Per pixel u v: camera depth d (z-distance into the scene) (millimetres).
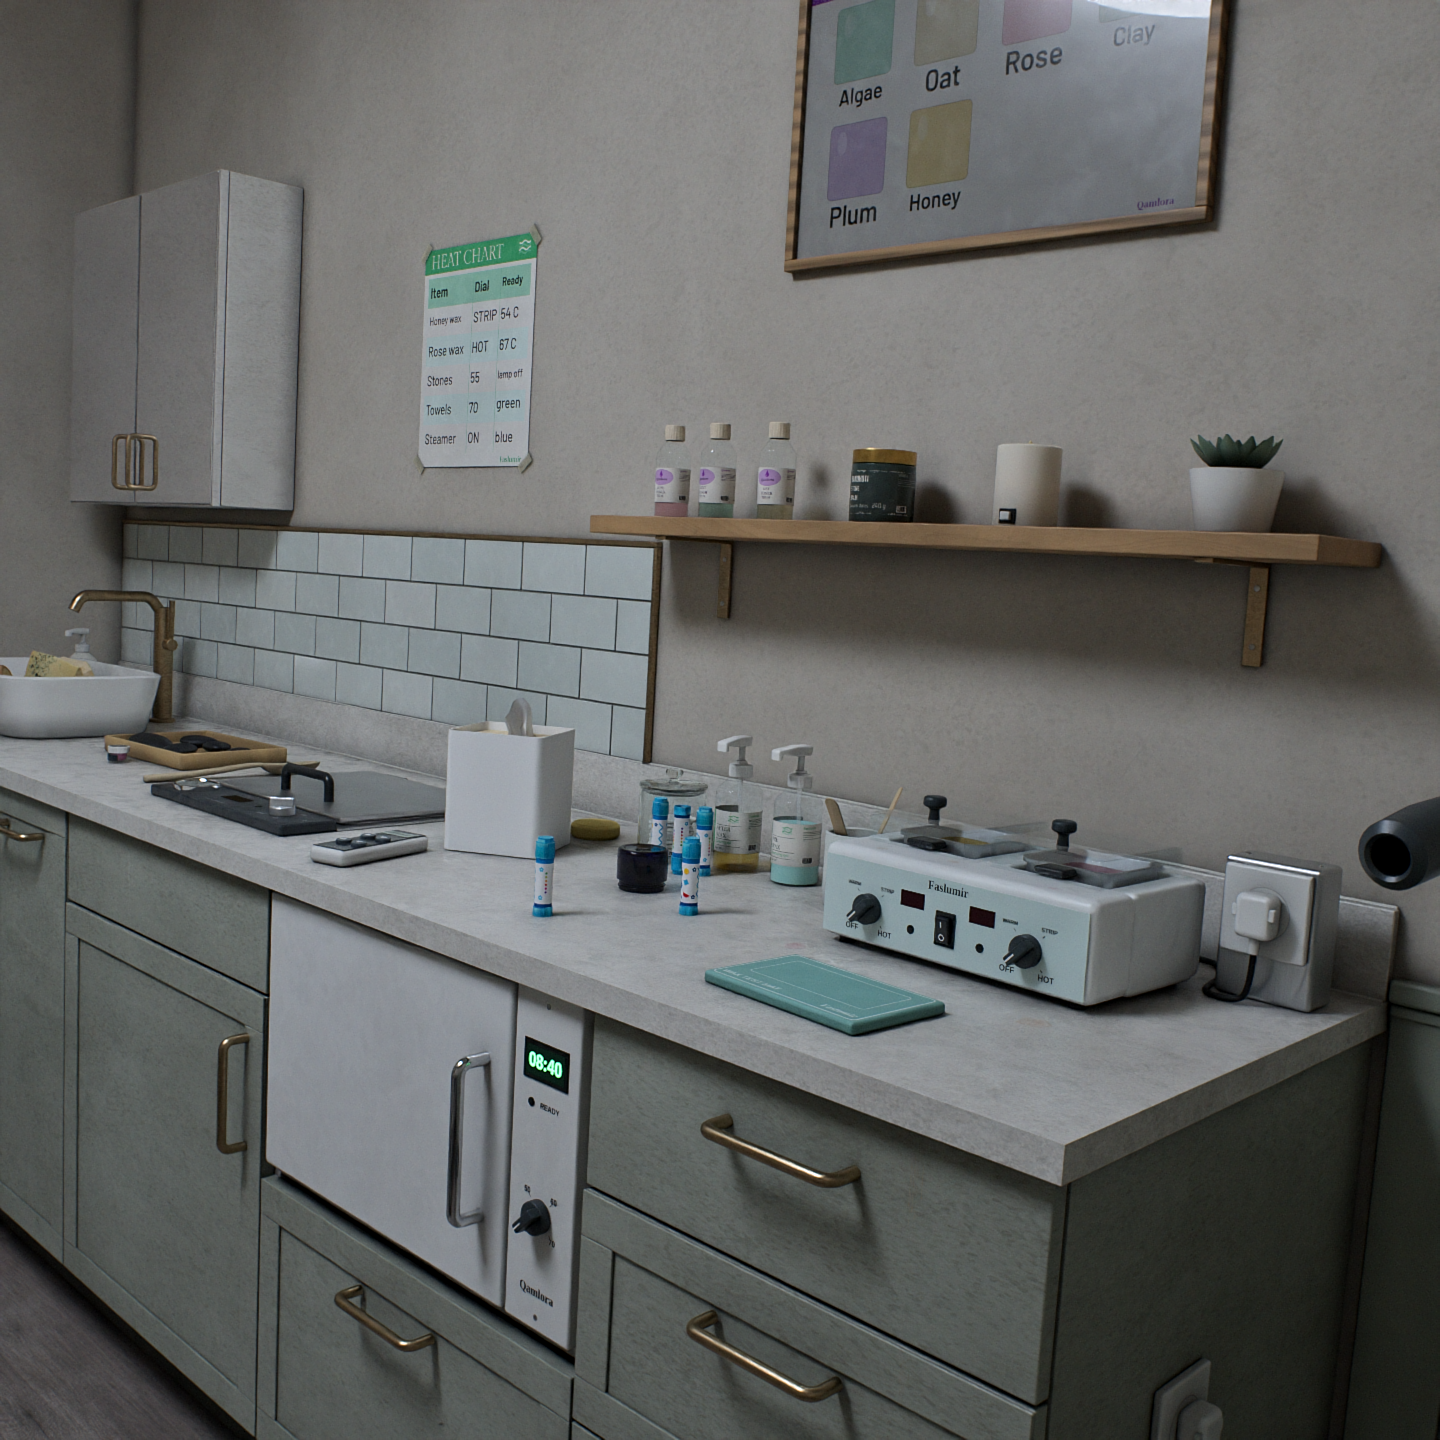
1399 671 1438
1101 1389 1136
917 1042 1238
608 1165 1391
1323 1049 1343
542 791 1892
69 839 2233
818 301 1932
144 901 2060
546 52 2295
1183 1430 1209
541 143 2311
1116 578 1647
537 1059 1456
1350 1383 1483
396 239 2593
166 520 3237
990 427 1755
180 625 3189
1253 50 1516
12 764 2408
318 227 2769
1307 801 1505
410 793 2247
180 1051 1999
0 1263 2522
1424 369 1411
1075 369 1674
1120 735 1650
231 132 2987
